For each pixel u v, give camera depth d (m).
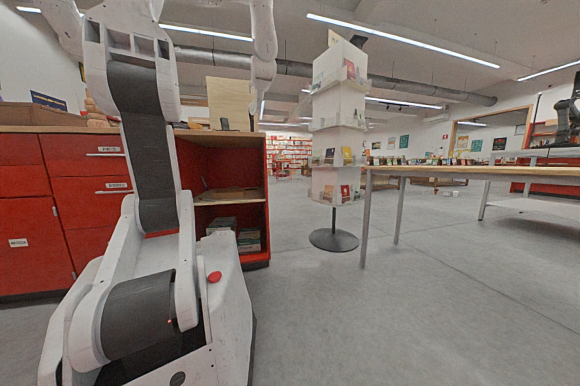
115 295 0.316
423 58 3.952
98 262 0.558
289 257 1.222
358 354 0.584
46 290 0.759
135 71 0.431
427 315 0.731
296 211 2.407
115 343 0.284
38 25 2.269
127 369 0.325
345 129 1.173
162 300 0.332
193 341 0.415
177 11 2.669
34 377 0.491
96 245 0.785
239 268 0.647
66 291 0.830
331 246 1.343
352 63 1.115
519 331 0.635
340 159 1.158
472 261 1.127
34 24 2.221
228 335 0.407
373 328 0.679
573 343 0.572
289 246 1.386
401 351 0.589
